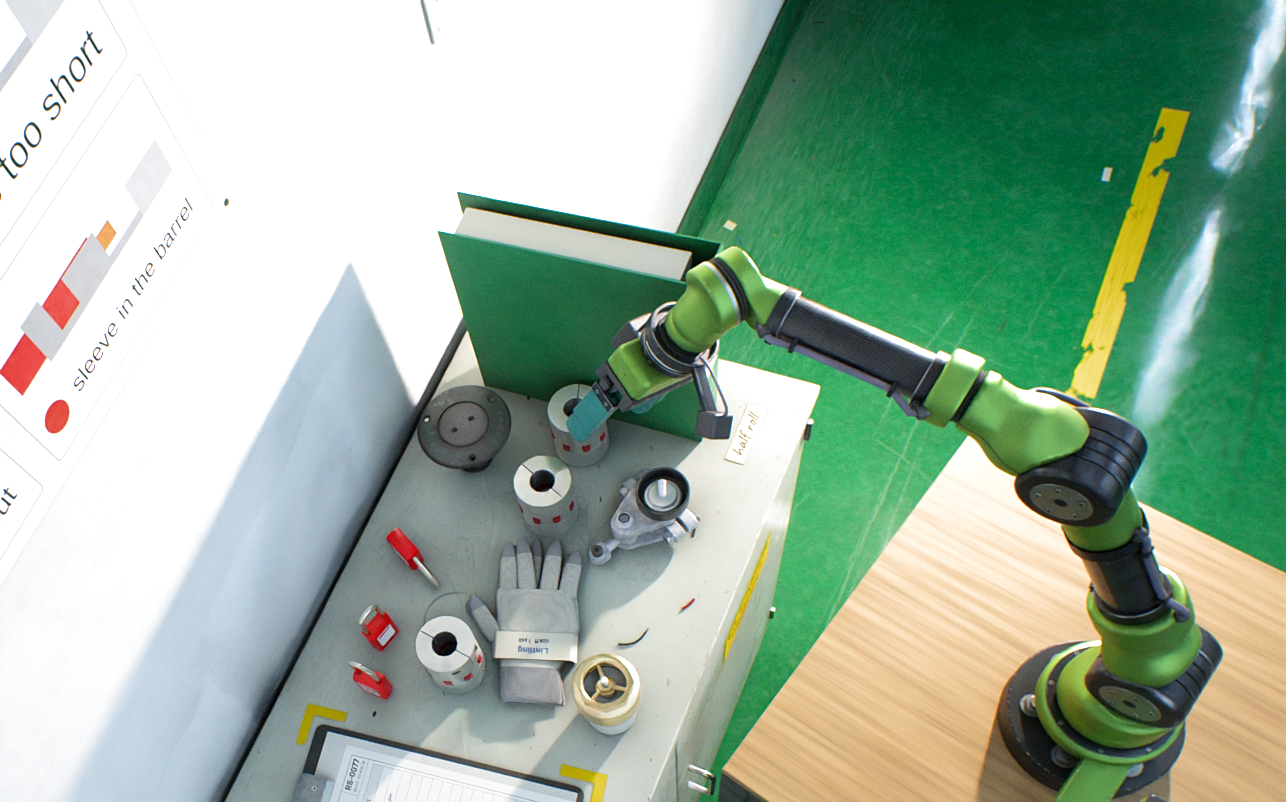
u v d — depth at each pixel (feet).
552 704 4.181
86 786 3.603
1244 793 3.955
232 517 3.846
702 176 8.027
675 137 7.099
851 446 7.448
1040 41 8.298
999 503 4.558
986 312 7.579
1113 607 3.245
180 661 3.861
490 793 4.115
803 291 7.982
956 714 4.289
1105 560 3.066
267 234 3.464
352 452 4.505
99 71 2.610
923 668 4.384
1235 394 6.964
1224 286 7.244
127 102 2.724
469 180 4.621
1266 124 7.604
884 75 8.523
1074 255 7.581
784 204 8.300
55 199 2.623
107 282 2.875
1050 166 7.883
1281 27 7.857
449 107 4.249
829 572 7.160
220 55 2.991
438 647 4.201
